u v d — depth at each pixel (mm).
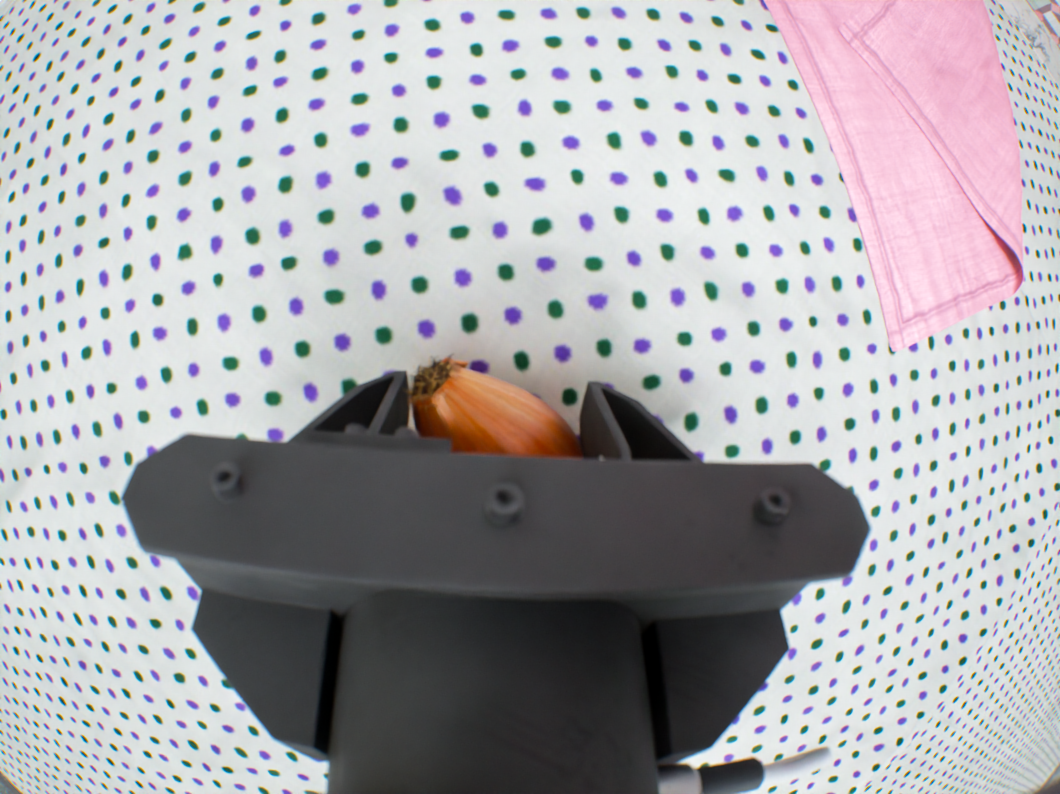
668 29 160
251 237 153
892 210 175
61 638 156
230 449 68
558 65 158
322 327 159
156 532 56
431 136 156
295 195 153
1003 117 165
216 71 144
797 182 170
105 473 154
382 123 154
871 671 200
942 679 197
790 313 175
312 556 59
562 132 160
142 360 152
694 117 164
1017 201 172
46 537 152
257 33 144
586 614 77
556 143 161
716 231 169
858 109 169
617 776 60
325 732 74
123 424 153
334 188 155
